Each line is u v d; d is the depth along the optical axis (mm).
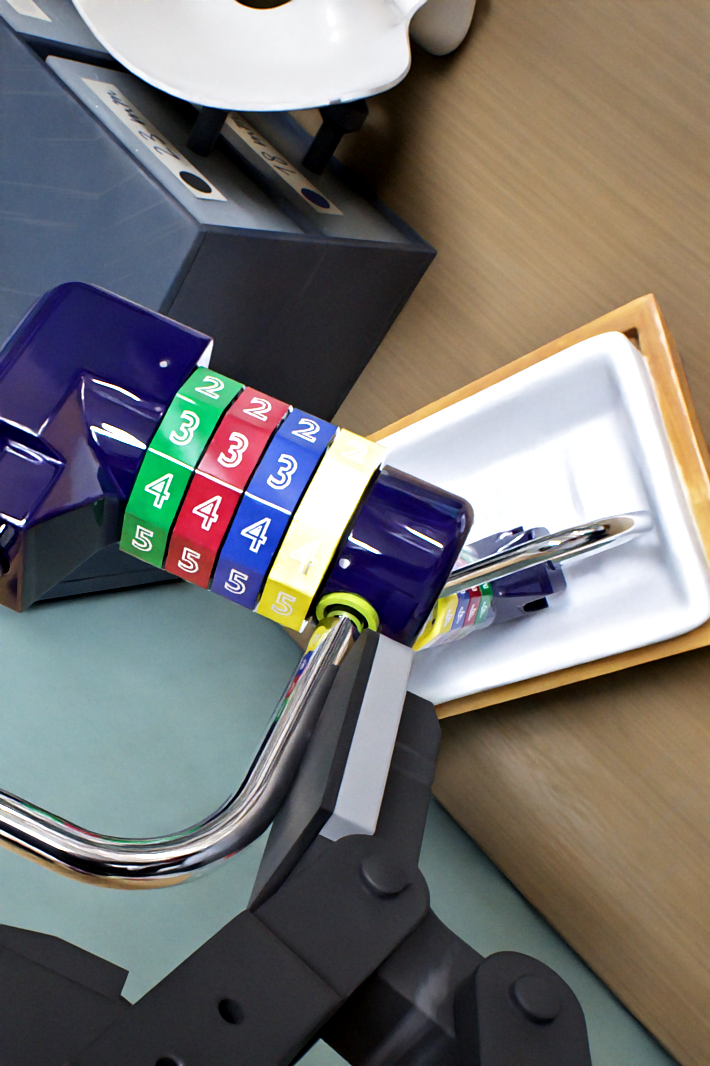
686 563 373
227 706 488
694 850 436
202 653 505
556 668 404
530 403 402
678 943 446
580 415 408
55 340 190
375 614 187
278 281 417
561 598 427
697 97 400
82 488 184
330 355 467
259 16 415
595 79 418
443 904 464
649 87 408
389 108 465
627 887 454
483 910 471
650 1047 460
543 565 408
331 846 143
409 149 463
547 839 471
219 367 432
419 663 452
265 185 430
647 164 411
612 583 415
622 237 419
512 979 139
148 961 385
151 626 502
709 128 399
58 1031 118
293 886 137
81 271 411
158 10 404
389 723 162
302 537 182
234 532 185
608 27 413
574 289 431
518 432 417
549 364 389
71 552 192
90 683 462
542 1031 136
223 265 395
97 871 164
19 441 184
